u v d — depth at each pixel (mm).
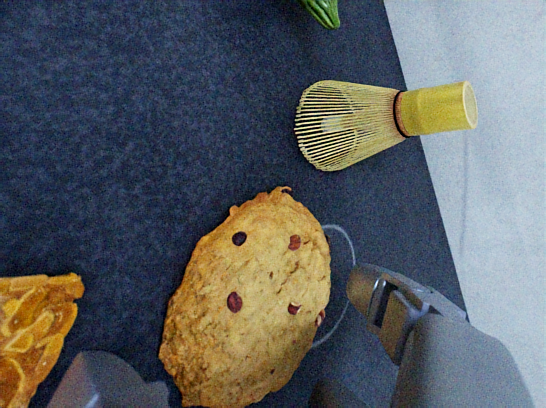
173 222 131
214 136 152
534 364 390
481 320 407
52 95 106
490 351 90
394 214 284
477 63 322
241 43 174
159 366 119
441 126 172
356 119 202
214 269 131
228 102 161
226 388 126
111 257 113
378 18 318
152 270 122
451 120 167
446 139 360
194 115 146
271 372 138
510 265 368
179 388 123
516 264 364
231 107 162
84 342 103
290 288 150
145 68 131
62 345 96
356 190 241
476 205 366
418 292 141
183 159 138
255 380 133
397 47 356
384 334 133
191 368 120
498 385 75
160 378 119
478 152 348
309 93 214
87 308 105
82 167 110
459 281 405
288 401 163
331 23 187
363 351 219
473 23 314
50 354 94
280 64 196
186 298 124
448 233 393
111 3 125
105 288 110
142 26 133
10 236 94
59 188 104
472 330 101
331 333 196
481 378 76
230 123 160
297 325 151
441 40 332
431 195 360
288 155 190
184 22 149
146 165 126
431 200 358
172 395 121
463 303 391
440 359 80
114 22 125
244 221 148
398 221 288
